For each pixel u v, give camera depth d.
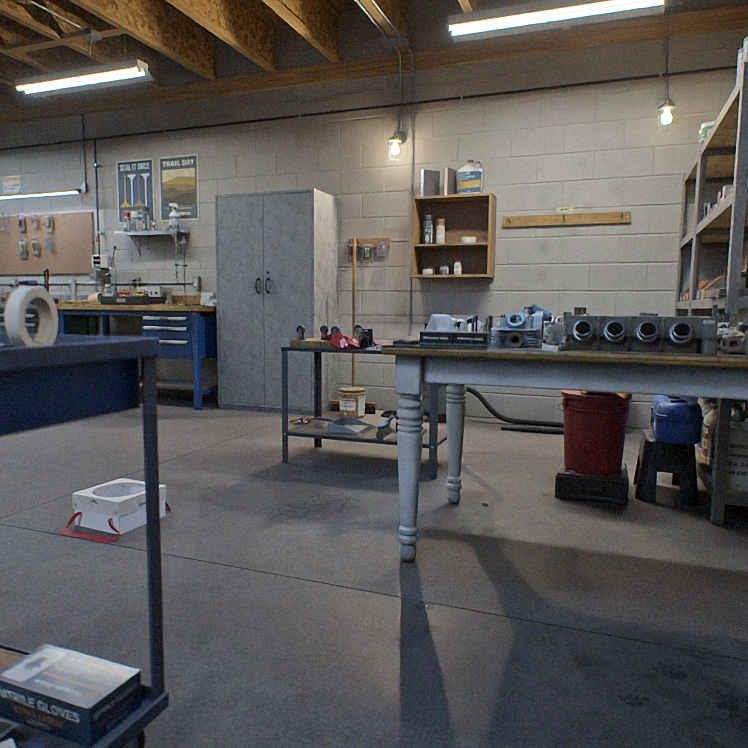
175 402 5.660
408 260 5.116
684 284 4.411
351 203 5.245
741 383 1.748
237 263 5.141
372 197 5.174
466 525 2.529
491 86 4.750
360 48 5.087
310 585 1.972
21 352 0.843
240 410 5.260
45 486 3.016
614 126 4.474
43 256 6.488
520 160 4.726
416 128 4.986
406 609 1.821
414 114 4.981
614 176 4.504
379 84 5.060
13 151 6.529
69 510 2.668
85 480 3.125
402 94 4.992
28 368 0.855
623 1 3.449
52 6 4.683
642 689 1.448
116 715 1.112
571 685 1.461
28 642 1.625
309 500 2.837
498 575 2.059
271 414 5.079
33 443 3.943
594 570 2.105
